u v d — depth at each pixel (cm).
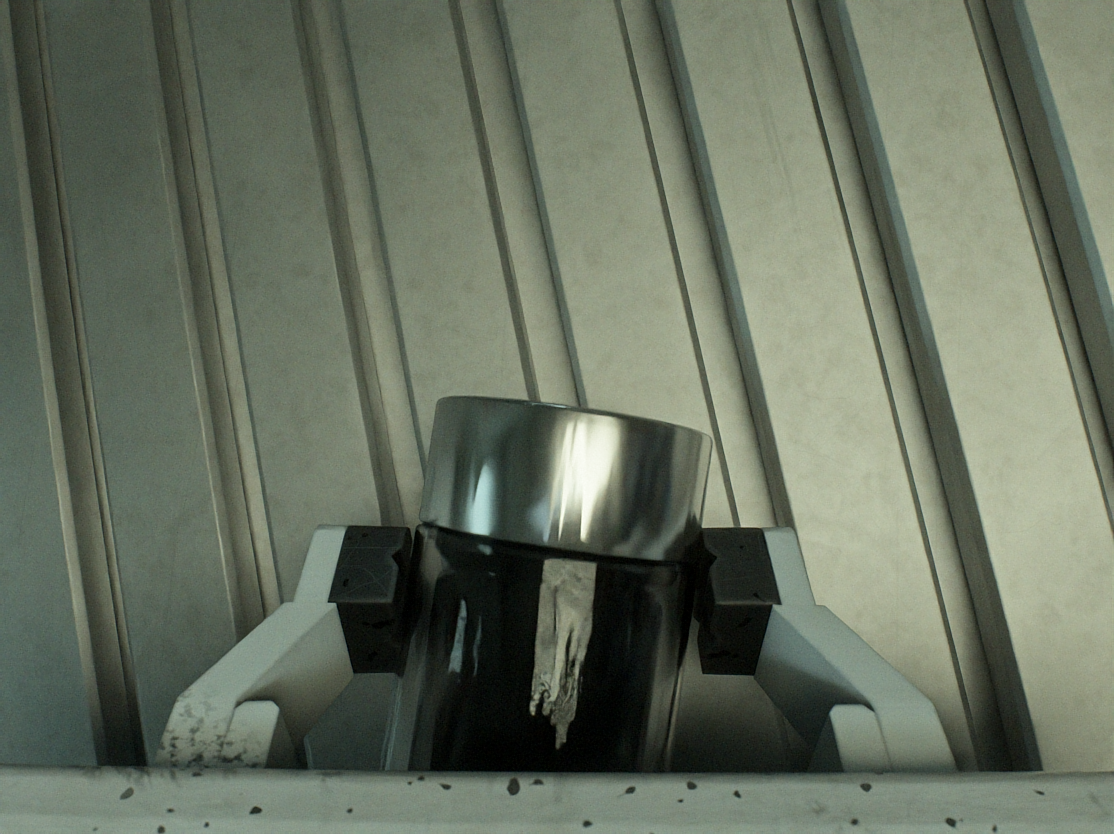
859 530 15.7
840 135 17.7
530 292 18.0
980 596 15.9
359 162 18.7
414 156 17.3
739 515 17.1
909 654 15.4
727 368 17.4
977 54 16.3
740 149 16.6
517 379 16.7
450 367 16.8
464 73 17.4
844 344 16.1
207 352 17.8
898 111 16.4
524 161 18.3
